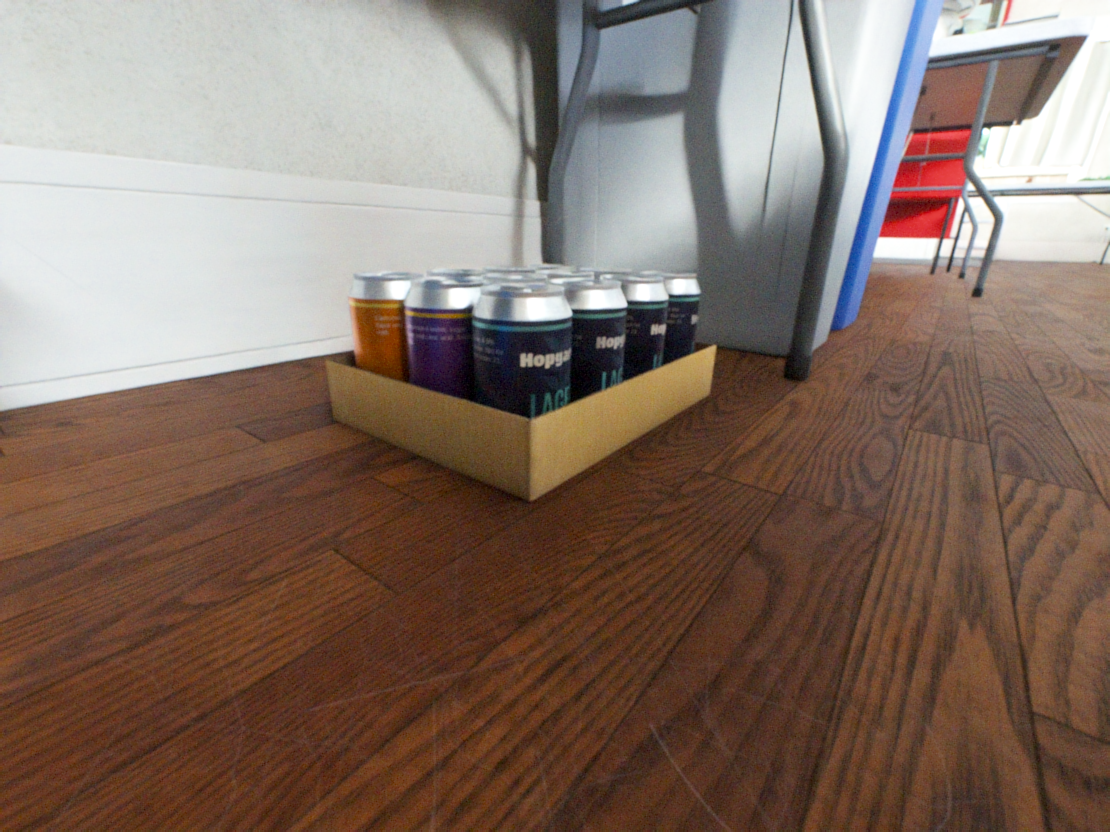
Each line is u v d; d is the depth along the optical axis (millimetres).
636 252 798
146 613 215
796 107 611
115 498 306
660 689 185
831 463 377
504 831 140
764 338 717
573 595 232
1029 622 222
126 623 210
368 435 409
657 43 687
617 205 794
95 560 249
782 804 148
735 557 262
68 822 139
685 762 159
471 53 764
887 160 837
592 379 370
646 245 785
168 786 149
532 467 304
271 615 216
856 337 882
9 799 145
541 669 192
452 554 260
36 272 443
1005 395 559
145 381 520
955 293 1729
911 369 665
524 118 880
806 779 155
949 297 1593
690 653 201
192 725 167
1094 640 212
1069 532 293
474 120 796
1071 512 315
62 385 470
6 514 286
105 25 452
